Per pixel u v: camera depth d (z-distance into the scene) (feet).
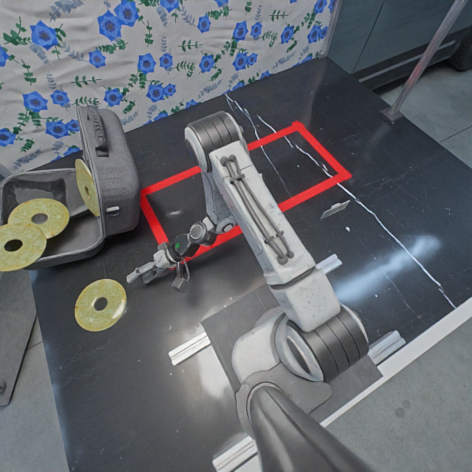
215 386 1.908
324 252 2.358
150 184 2.767
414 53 5.427
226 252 2.387
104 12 2.175
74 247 2.384
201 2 2.470
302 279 0.961
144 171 2.851
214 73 3.117
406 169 2.757
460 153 5.835
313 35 3.399
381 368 1.937
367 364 1.836
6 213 2.165
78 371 1.979
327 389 1.244
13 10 1.911
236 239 2.444
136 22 2.339
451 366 3.956
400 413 3.710
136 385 1.926
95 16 2.167
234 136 1.075
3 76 2.173
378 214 2.520
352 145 2.932
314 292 0.956
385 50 4.884
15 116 2.441
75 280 2.308
